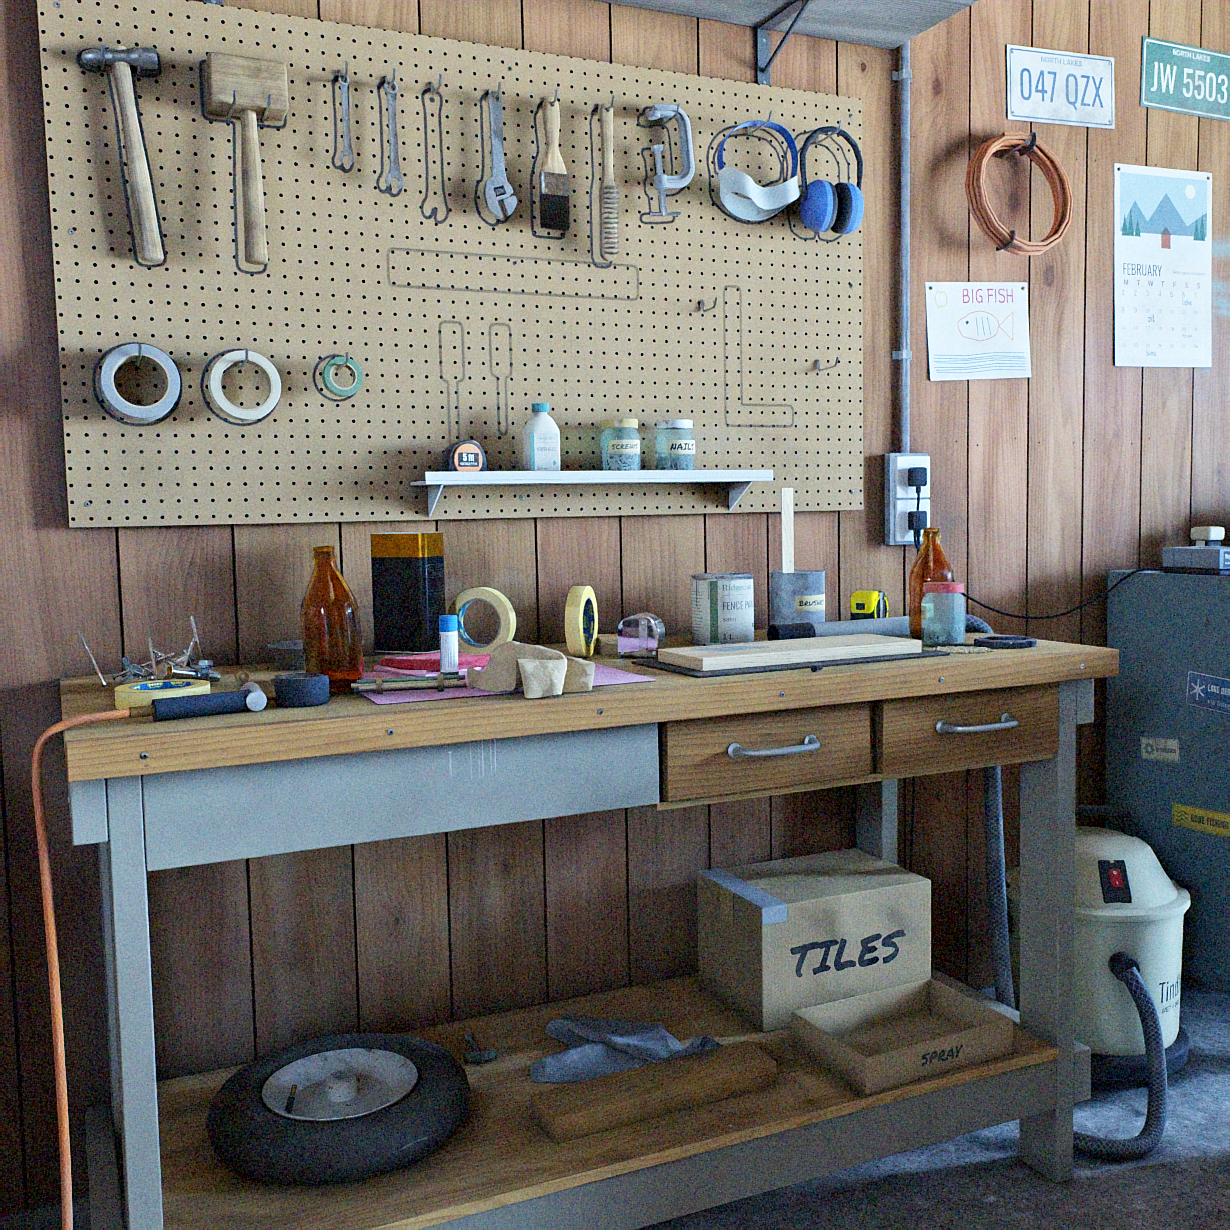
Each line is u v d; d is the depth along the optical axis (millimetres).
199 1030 2027
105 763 1359
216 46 1915
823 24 2324
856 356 2446
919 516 2489
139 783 1422
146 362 1883
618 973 2345
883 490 2528
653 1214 1747
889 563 2546
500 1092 1926
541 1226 1674
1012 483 2668
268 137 1955
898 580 2558
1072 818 2032
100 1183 1725
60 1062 1421
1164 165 2789
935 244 2540
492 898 2227
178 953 2005
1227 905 2532
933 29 2502
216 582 1991
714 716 1680
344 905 2114
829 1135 1867
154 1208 1461
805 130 2363
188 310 1922
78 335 1860
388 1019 2160
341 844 1525
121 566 1931
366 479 2055
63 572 1897
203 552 1980
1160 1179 2080
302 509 2014
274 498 1995
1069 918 2043
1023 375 2655
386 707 1538
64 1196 1417
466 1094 1815
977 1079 1983
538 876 2262
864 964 2196
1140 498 2828
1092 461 2758
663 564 2327
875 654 1920
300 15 1989
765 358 2360
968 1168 2123
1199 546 2731
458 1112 1772
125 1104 1439
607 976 2335
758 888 2211
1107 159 2718
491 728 1544
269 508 1993
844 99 2395
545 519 2222
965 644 2091
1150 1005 2255
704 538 2366
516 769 1615
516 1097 1909
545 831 2262
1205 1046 2577
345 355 1947
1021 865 2103
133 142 1845
